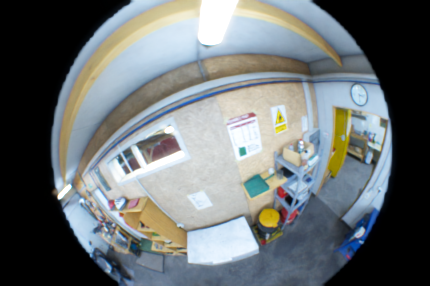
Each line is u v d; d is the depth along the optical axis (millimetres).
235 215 1270
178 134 762
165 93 637
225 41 408
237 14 106
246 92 760
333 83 489
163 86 612
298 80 794
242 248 732
